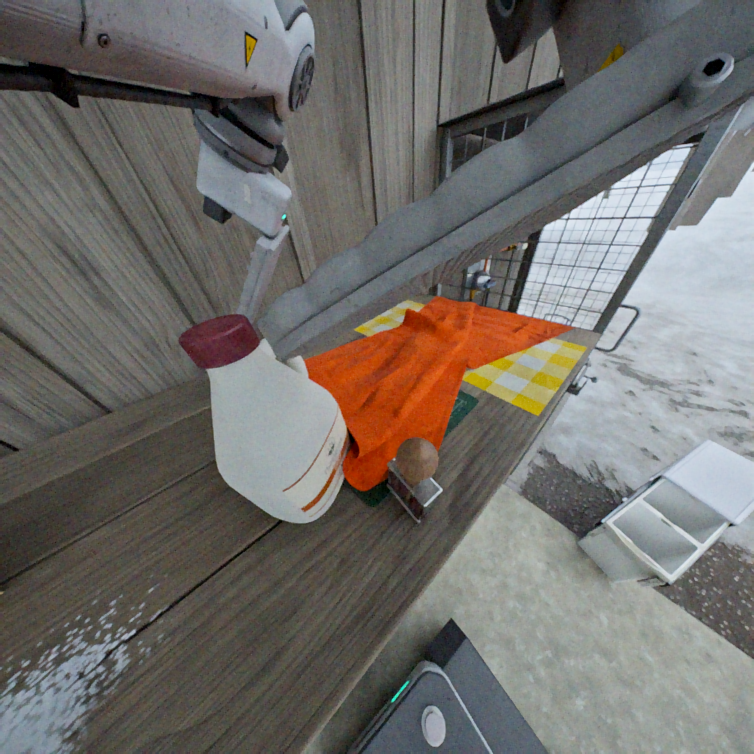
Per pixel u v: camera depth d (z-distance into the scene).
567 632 0.622
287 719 0.122
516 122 0.560
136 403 0.388
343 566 0.180
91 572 0.187
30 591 0.179
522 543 0.808
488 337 0.461
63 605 0.170
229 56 0.106
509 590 0.709
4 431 0.317
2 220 0.246
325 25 0.345
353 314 0.076
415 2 0.407
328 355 0.453
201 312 0.414
